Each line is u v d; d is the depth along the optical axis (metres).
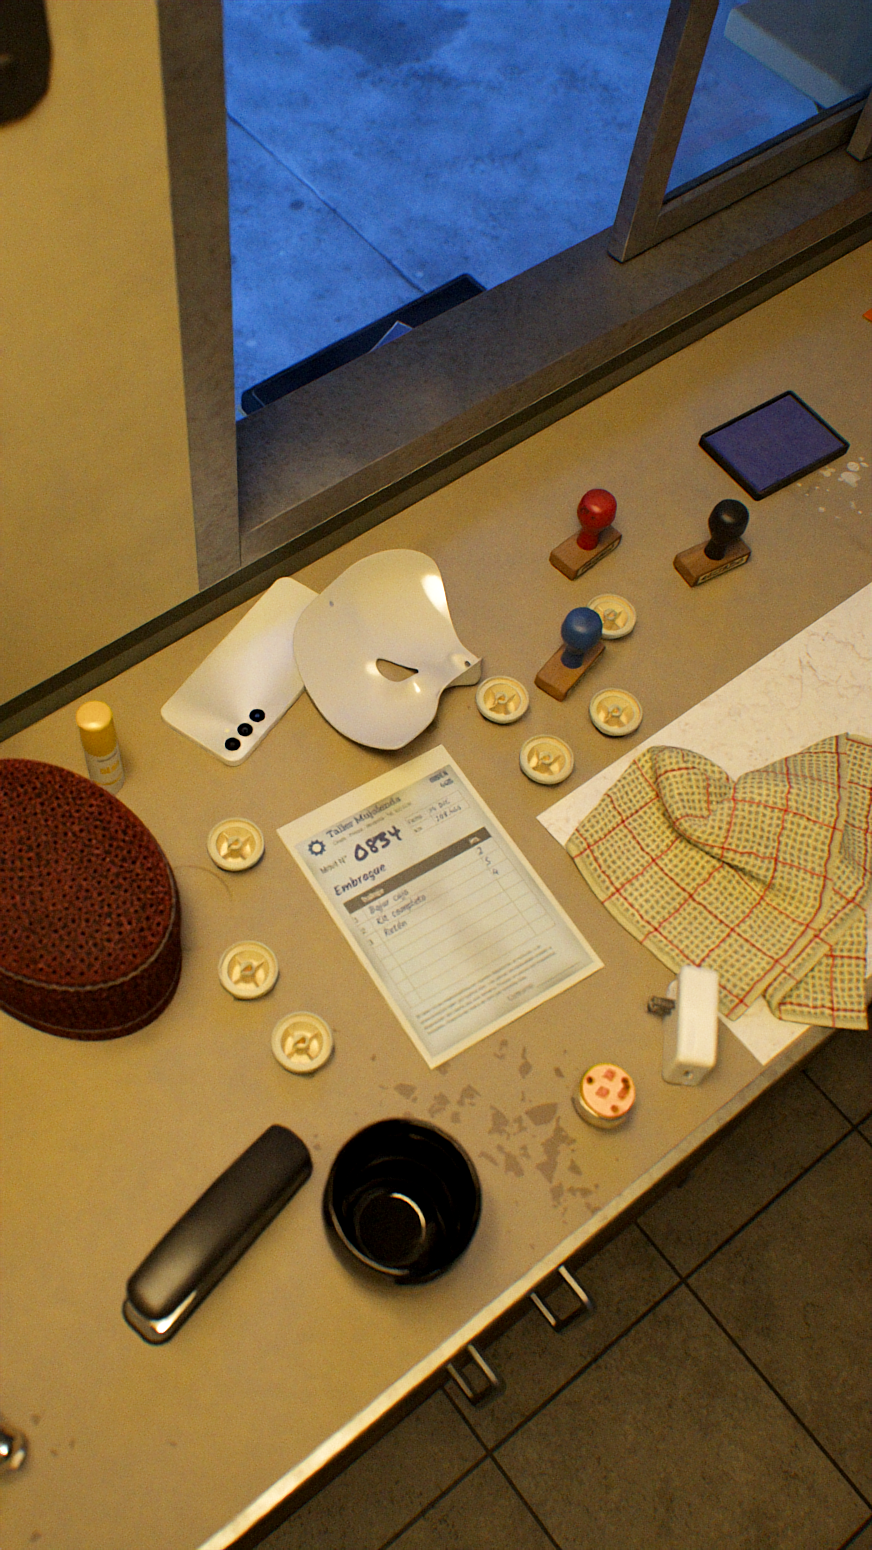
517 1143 0.923
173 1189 0.899
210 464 0.980
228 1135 0.918
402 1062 0.947
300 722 1.082
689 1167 1.429
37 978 0.860
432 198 2.857
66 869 0.879
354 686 1.094
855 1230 1.839
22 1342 0.849
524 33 3.158
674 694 1.109
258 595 1.143
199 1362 0.847
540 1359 1.744
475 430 1.180
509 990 0.973
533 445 1.238
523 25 3.173
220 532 1.049
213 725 1.067
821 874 0.998
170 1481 0.814
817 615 1.154
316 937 0.991
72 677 1.065
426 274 2.741
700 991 0.928
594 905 1.012
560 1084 0.944
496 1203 0.902
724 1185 1.863
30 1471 0.814
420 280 2.732
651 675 1.117
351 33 3.132
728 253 1.258
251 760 1.063
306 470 1.108
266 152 2.911
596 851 1.024
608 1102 0.898
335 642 1.099
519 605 1.147
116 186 0.747
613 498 1.116
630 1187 0.910
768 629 1.145
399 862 1.020
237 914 0.998
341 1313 0.865
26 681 1.031
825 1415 1.724
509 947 0.990
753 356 1.305
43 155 0.703
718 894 1.003
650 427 1.254
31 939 0.855
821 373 1.297
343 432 1.130
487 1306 0.870
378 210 2.832
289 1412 0.835
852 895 0.999
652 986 0.982
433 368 1.170
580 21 3.189
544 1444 1.696
